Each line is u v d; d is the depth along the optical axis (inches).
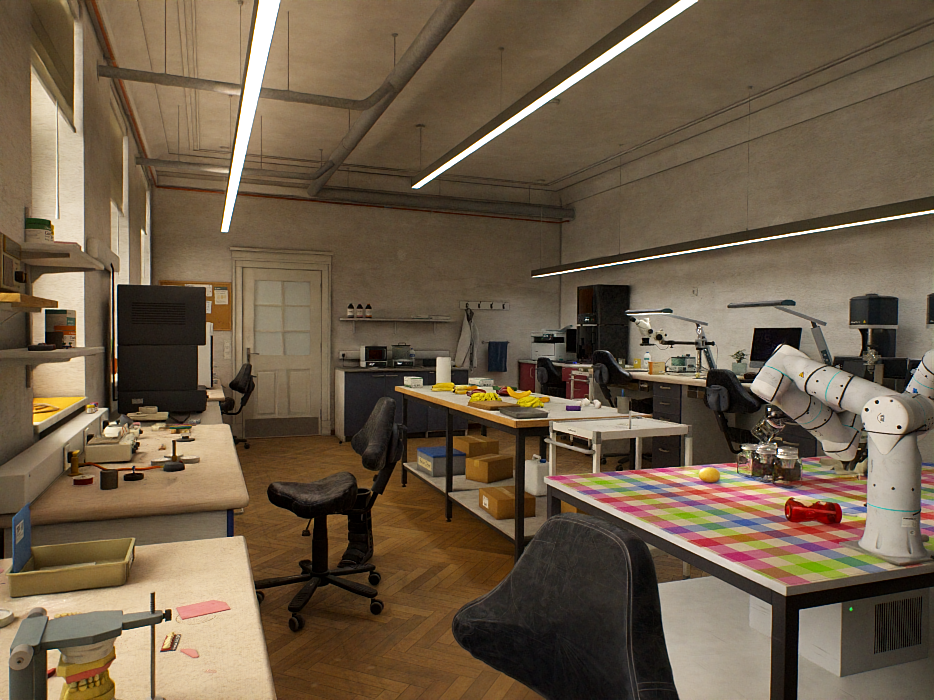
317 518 128.01
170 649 42.87
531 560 51.26
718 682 82.56
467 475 200.50
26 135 91.00
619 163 311.85
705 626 98.40
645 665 41.00
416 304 352.47
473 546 163.27
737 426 248.78
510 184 357.69
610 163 311.99
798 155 229.82
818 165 222.34
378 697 95.35
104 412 128.92
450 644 111.76
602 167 319.59
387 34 179.14
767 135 242.47
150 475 91.07
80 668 32.91
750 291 250.05
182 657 42.02
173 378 163.50
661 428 128.28
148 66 201.15
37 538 73.31
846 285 212.67
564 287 379.37
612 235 334.66
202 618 47.74
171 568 57.73
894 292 197.88
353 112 242.89
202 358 233.39
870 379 183.84
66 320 88.94
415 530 176.06
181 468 94.40
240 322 320.03
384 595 132.35
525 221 374.37
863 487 103.66
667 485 103.80
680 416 229.75
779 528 81.14
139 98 224.36
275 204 325.11
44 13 107.35
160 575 56.06
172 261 309.11
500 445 311.13
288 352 329.92
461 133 267.22
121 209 207.69
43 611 35.21
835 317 216.38
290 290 329.49
